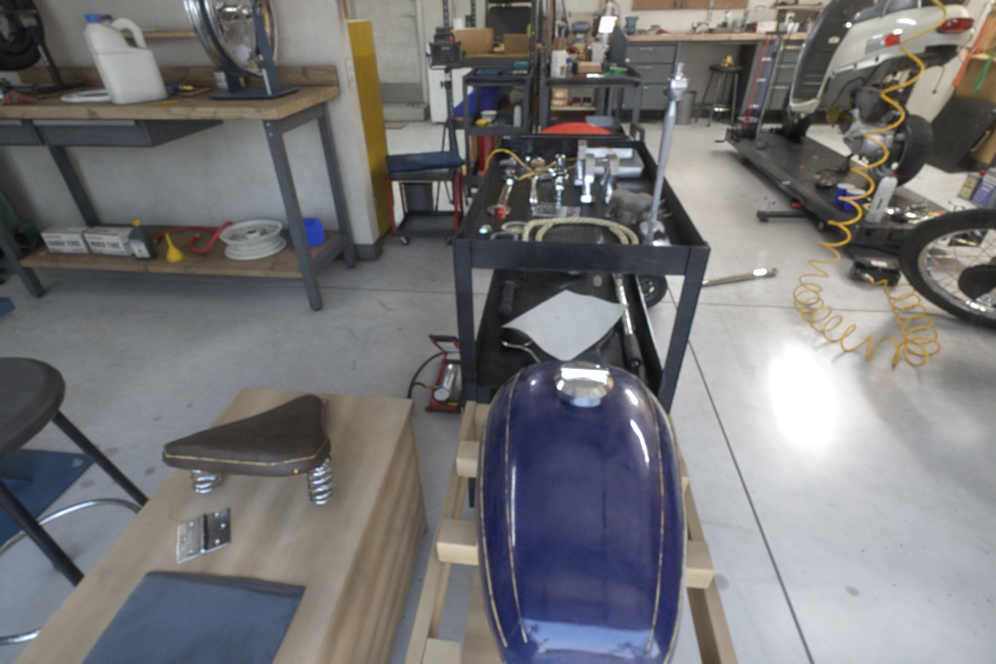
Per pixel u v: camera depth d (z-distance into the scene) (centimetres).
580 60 339.0
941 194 349.2
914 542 125.4
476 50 335.0
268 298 237.6
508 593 44.2
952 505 134.3
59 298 240.9
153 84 188.8
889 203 281.1
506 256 82.7
